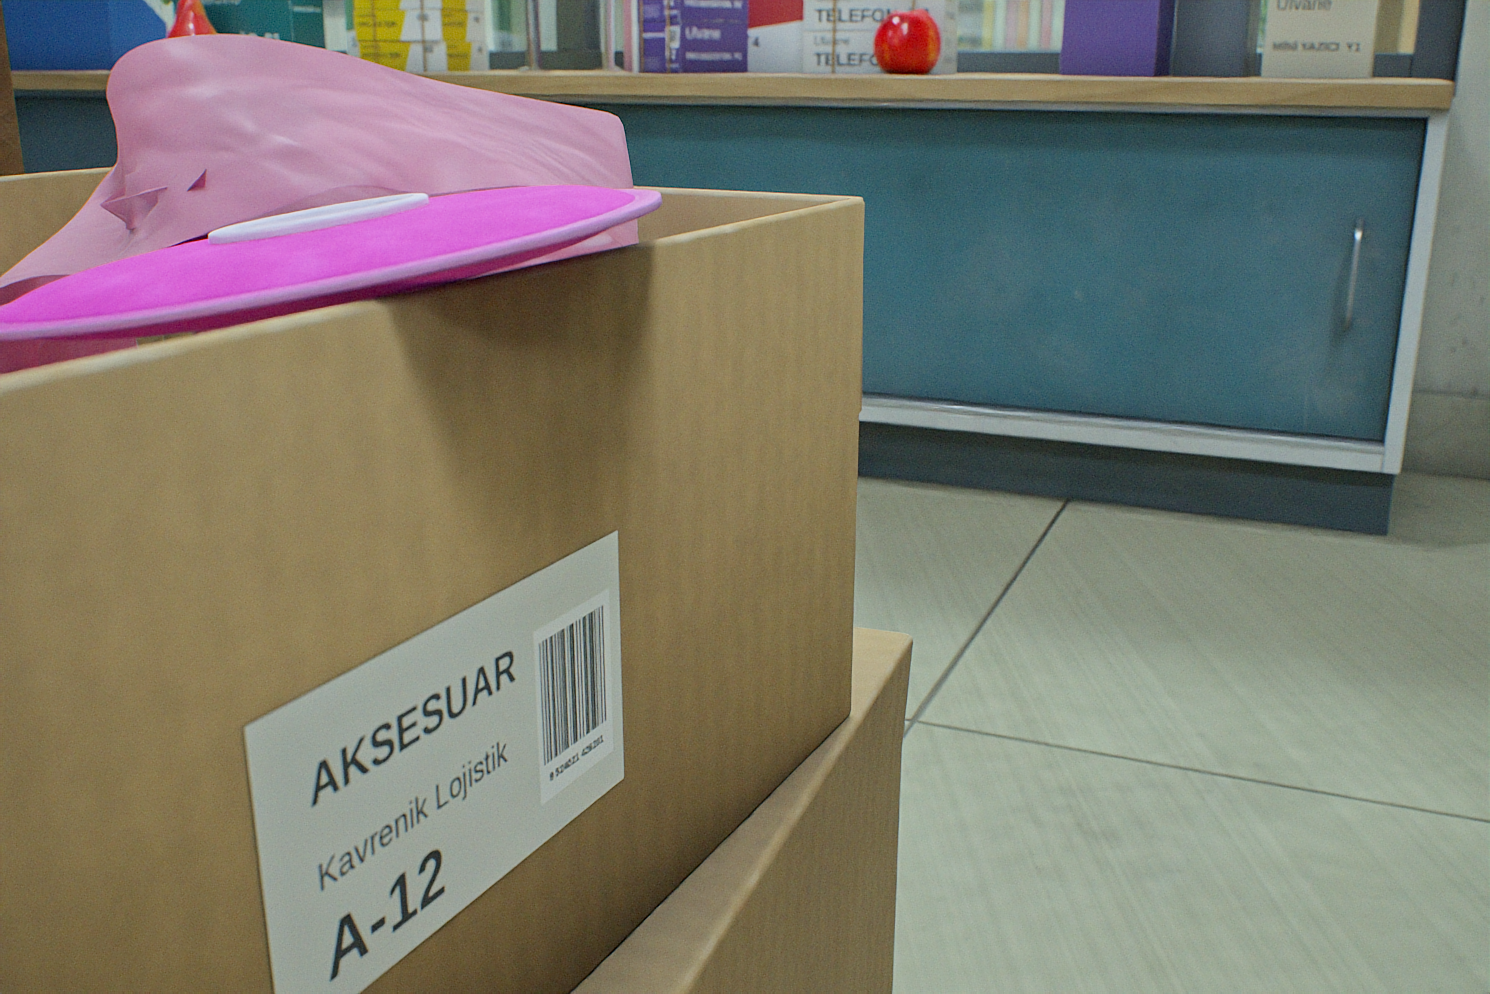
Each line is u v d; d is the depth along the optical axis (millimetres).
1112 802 987
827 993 426
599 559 283
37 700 171
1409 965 808
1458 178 1684
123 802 185
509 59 2175
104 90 1980
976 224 1606
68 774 176
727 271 316
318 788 218
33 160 2088
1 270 449
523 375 252
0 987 172
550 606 269
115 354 176
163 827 191
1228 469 1590
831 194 1660
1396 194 1436
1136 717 1116
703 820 343
